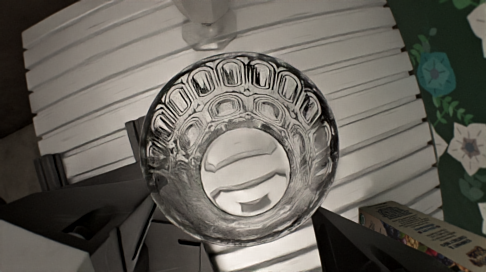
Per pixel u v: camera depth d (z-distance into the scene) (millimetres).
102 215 58
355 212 303
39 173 257
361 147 310
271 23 299
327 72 300
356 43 302
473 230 249
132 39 291
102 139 302
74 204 56
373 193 316
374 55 315
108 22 289
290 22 310
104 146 290
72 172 288
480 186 230
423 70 286
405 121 305
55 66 286
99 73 289
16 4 359
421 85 300
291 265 300
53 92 286
